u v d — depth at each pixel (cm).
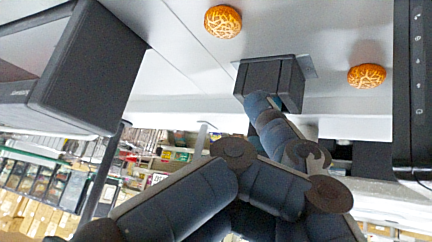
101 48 33.9
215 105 54.7
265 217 10.0
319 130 49.3
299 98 36.5
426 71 14.5
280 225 9.0
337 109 42.2
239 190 9.1
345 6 25.5
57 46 31.3
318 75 38.1
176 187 7.9
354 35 28.9
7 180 840.6
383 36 28.1
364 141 249.1
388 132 43.2
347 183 32.1
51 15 36.3
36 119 35.9
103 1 32.8
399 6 17.3
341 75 36.8
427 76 14.4
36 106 28.3
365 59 32.4
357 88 35.6
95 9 33.1
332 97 43.4
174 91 56.0
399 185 29.5
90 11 32.5
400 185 29.5
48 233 655.4
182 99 59.5
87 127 33.1
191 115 57.6
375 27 27.2
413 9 16.6
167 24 34.4
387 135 44.5
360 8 25.3
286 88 32.7
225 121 56.4
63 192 682.4
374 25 27.0
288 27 30.0
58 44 31.3
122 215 7.0
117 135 74.7
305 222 8.2
